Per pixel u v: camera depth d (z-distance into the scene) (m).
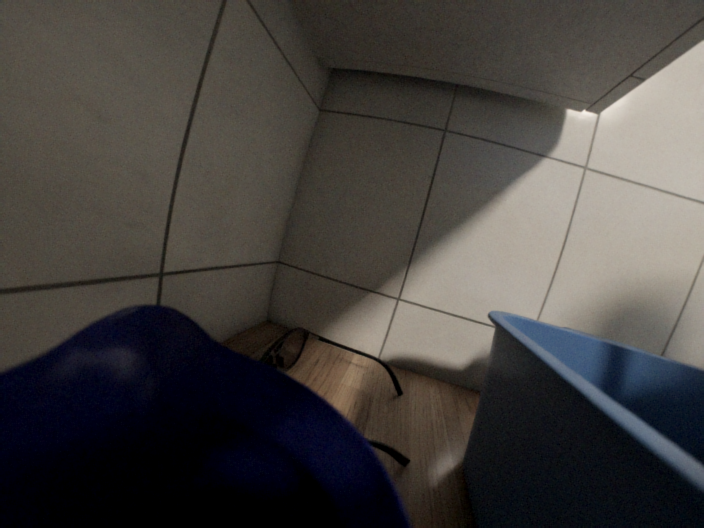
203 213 0.193
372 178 0.317
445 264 0.307
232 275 0.258
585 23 0.142
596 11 0.133
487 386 0.160
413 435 0.199
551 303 0.281
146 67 0.114
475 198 0.292
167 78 0.127
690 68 0.220
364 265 0.329
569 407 0.080
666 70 0.226
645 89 0.234
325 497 0.058
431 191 0.303
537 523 0.078
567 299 0.276
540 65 0.191
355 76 0.310
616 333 0.265
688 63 0.220
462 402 0.269
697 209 0.232
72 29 0.082
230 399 0.068
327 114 0.323
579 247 0.269
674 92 0.227
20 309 0.092
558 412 0.085
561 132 0.261
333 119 0.321
